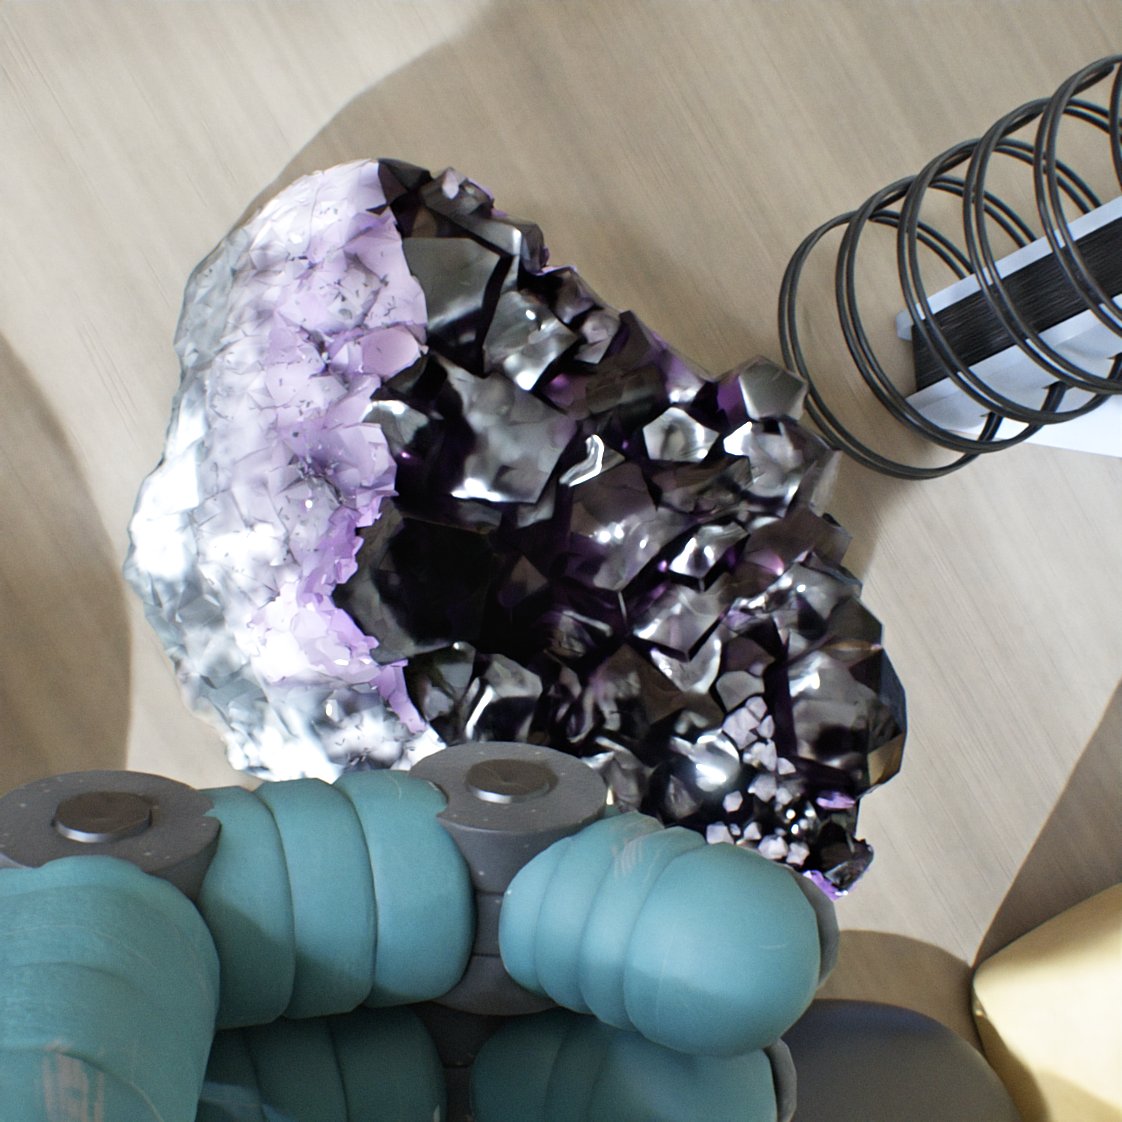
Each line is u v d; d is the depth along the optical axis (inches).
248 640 10.77
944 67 14.49
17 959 5.60
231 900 6.18
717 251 13.25
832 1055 11.72
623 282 12.87
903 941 12.75
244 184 11.83
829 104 13.94
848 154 13.92
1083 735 13.75
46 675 10.70
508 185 12.64
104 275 11.32
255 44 12.05
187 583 10.86
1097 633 14.00
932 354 12.07
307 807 6.39
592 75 13.10
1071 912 13.05
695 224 13.22
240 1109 6.64
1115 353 12.69
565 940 6.34
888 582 13.29
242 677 10.82
